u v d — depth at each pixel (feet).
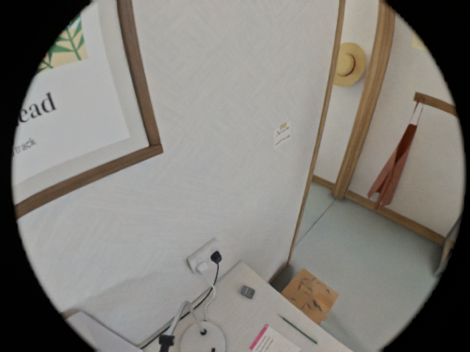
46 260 0.996
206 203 1.858
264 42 1.535
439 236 5.397
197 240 1.998
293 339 2.070
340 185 7.239
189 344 1.993
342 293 4.656
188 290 2.281
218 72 1.361
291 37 1.732
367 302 4.401
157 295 1.900
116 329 1.659
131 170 1.210
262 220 2.937
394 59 4.650
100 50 0.801
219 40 1.256
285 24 1.607
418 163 5.276
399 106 5.078
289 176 2.974
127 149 1.098
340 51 5.485
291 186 3.197
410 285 4.572
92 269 1.263
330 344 1.985
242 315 2.318
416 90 4.582
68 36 0.674
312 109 2.612
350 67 5.233
